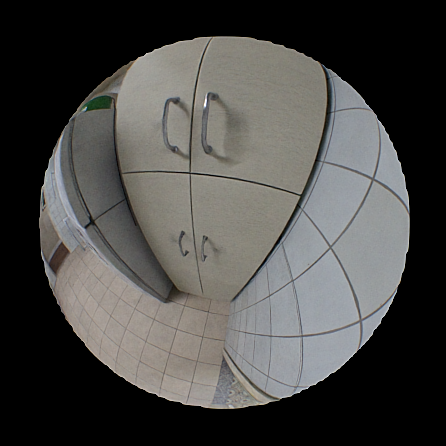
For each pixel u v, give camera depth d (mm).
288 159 194
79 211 173
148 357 377
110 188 308
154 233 434
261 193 257
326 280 133
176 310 921
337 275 112
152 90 108
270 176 227
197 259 496
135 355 323
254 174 232
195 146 209
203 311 972
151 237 460
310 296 156
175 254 508
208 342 693
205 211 317
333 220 149
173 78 94
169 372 305
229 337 625
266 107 135
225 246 401
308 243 217
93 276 803
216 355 580
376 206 55
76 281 533
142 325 659
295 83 76
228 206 295
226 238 373
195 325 827
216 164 231
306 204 248
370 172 58
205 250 437
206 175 254
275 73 72
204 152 216
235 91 122
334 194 149
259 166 218
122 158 231
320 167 188
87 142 117
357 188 91
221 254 437
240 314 584
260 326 293
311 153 170
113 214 352
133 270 509
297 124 141
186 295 1094
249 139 186
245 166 224
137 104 127
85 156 138
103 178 257
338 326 59
